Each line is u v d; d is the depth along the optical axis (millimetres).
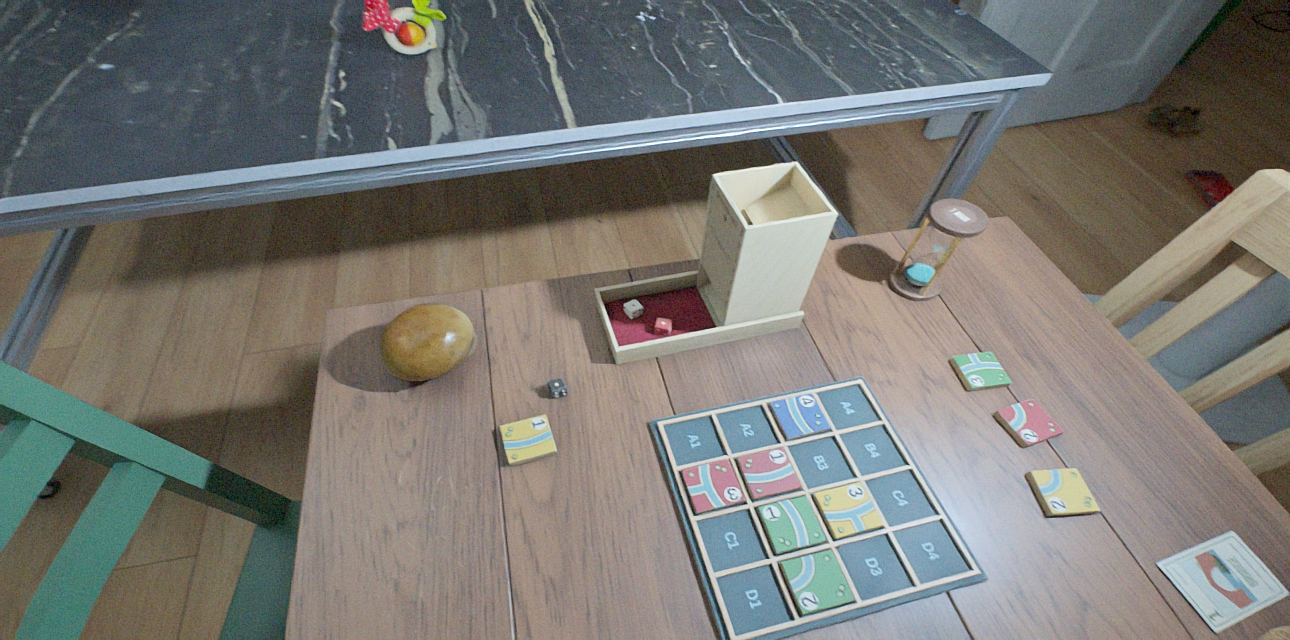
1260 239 604
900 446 561
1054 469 558
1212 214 632
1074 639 463
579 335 655
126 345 1499
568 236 1786
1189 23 2039
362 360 628
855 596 473
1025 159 2080
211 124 760
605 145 824
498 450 564
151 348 1495
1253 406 1414
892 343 653
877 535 506
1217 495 542
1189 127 2160
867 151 2095
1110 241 1808
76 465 1287
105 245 1733
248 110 782
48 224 711
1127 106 2324
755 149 2092
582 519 521
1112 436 581
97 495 562
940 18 997
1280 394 1437
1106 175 2027
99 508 554
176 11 972
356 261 1705
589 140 798
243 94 808
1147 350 740
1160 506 535
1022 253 750
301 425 1360
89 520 546
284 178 736
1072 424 590
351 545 504
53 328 1531
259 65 860
